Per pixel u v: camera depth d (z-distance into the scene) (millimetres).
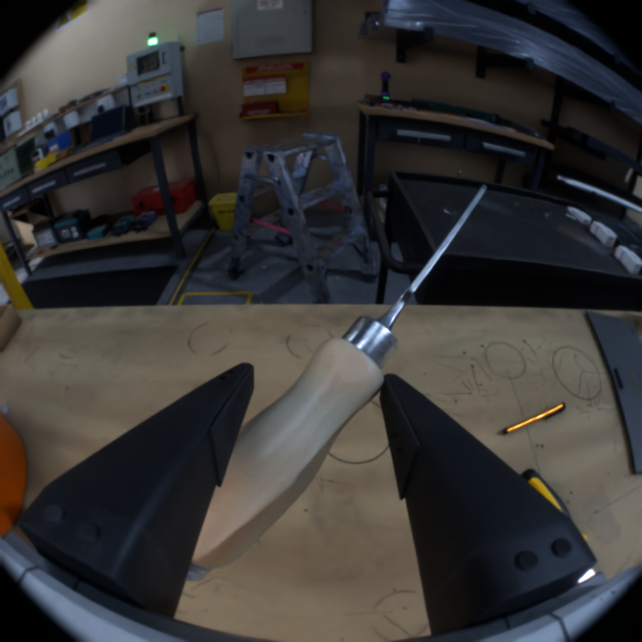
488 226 623
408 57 1552
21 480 211
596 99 1093
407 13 928
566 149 1836
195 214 2116
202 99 1760
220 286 1733
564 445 279
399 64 1599
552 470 260
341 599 191
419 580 200
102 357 382
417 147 2043
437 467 64
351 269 1836
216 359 386
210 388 96
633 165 1252
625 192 1720
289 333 418
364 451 300
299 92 1771
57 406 314
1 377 333
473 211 678
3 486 173
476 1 940
